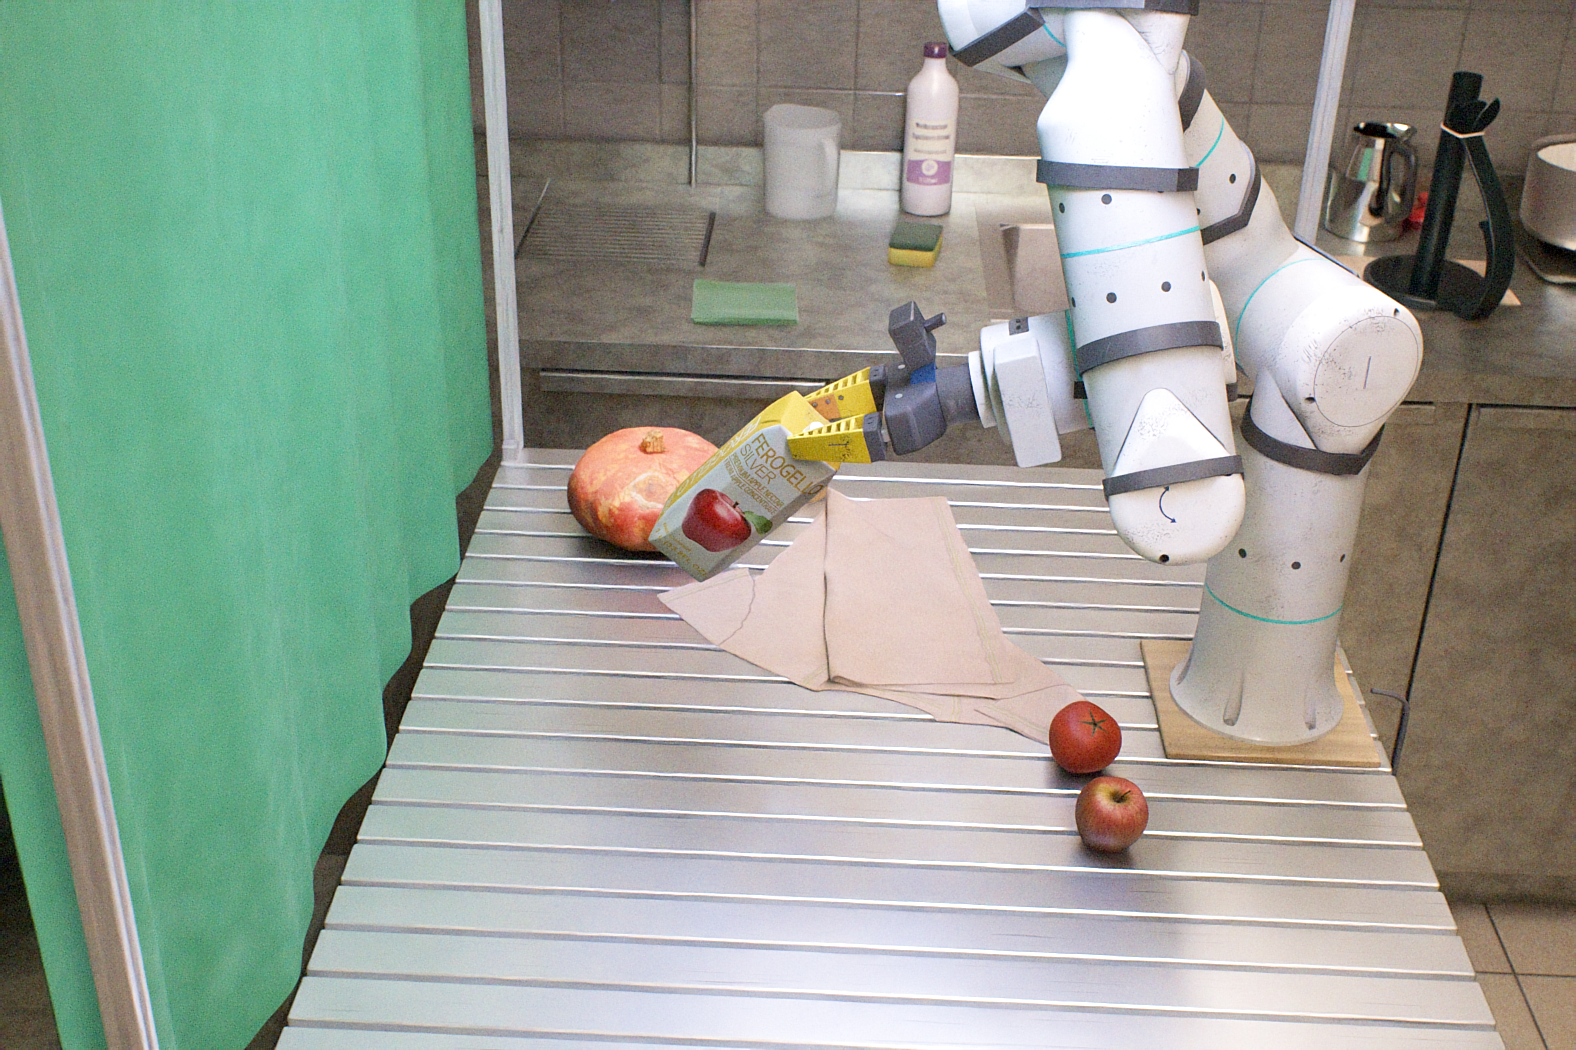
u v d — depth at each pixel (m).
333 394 1.480
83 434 1.051
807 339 2.395
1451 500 2.451
